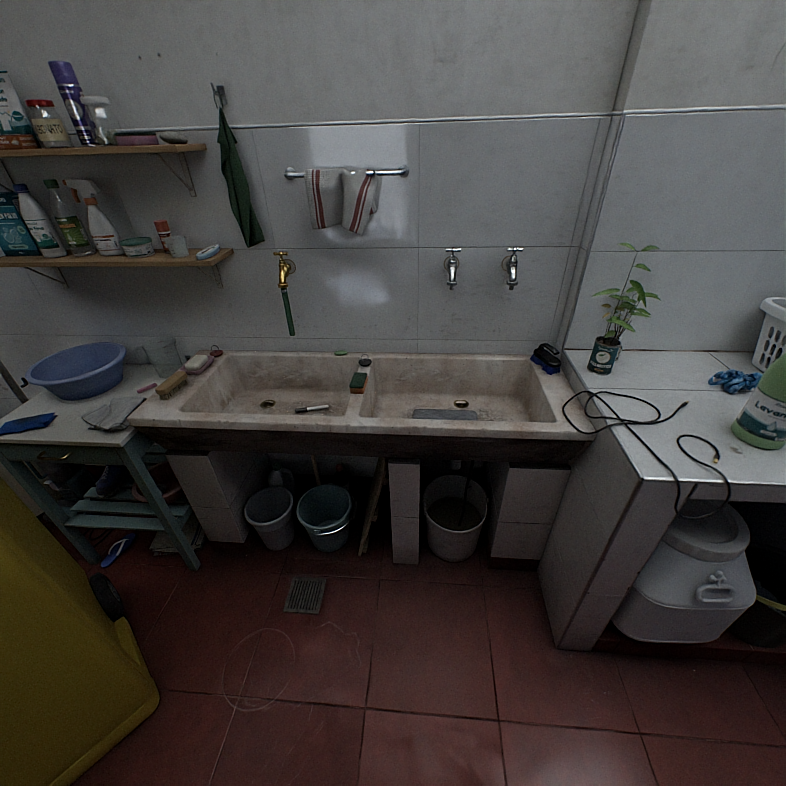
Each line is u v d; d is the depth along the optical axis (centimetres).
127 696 117.1
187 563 167.1
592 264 123.1
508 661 138.0
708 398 113.5
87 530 189.1
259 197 126.0
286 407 156.6
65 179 119.1
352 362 154.7
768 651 129.9
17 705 93.6
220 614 154.4
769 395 89.9
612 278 125.2
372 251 133.2
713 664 135.6
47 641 93.3
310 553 176.0
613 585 113.9
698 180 107.8
